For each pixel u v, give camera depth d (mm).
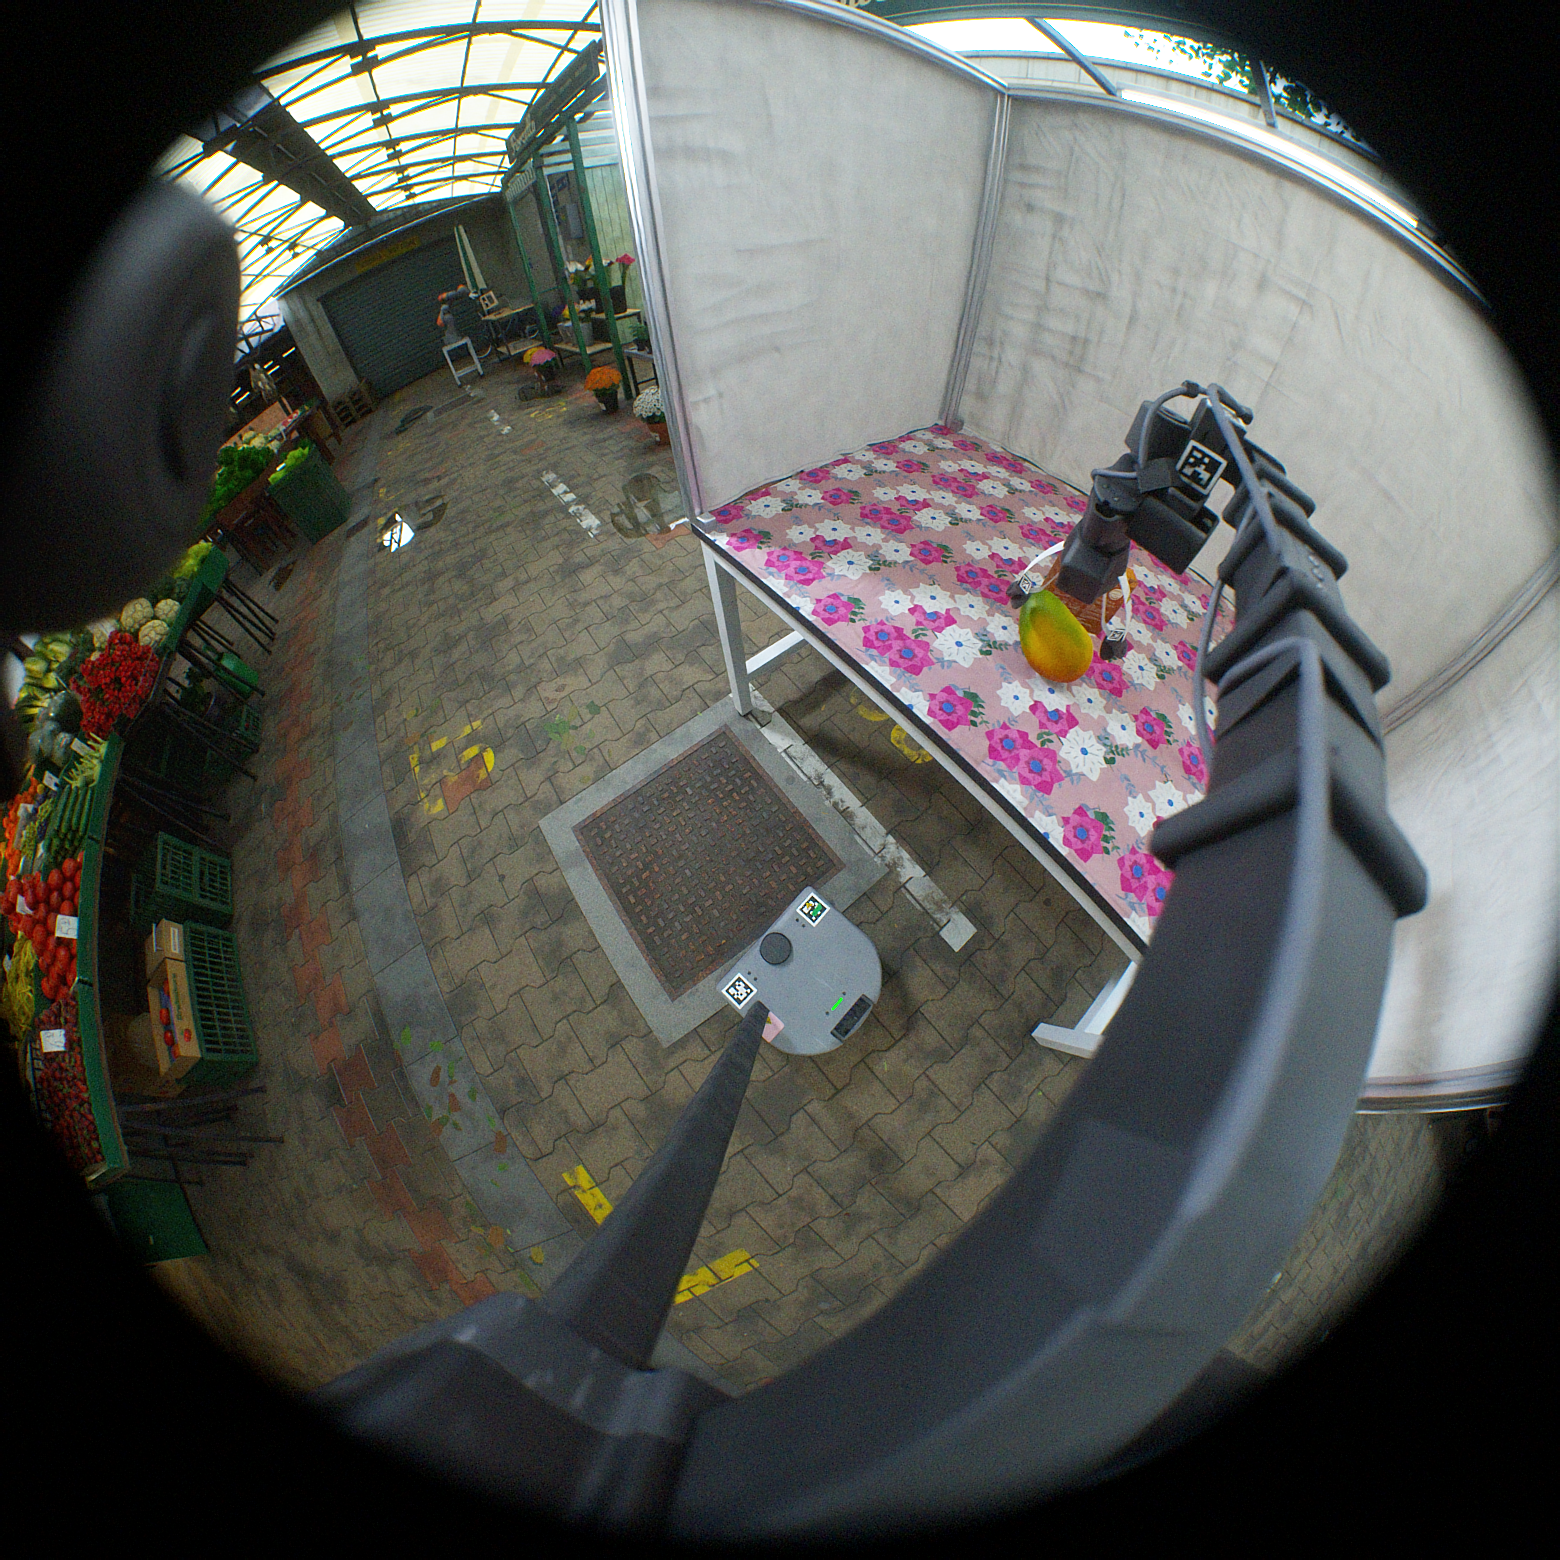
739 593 1744
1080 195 375
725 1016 987
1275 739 69
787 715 1437
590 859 1206
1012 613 656
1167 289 407
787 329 609
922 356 827
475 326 5677
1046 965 998
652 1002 1005
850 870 1170
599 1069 911
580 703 1492
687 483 709
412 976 1005
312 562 2318
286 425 2722
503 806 1296
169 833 1176
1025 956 1018
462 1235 590
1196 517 207
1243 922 51
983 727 550
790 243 477
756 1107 867
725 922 1111
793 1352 454
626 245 3303
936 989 996
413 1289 414
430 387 4924
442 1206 633
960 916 1088
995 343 791
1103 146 249
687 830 1246
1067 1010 927
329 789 1334
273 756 1426
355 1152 663
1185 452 190
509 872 1184
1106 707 559
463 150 1622
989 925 1069
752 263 484
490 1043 926
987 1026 934
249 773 1317
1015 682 586
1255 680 86
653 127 241
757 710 1451
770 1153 803
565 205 2675
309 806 1293
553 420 3001
